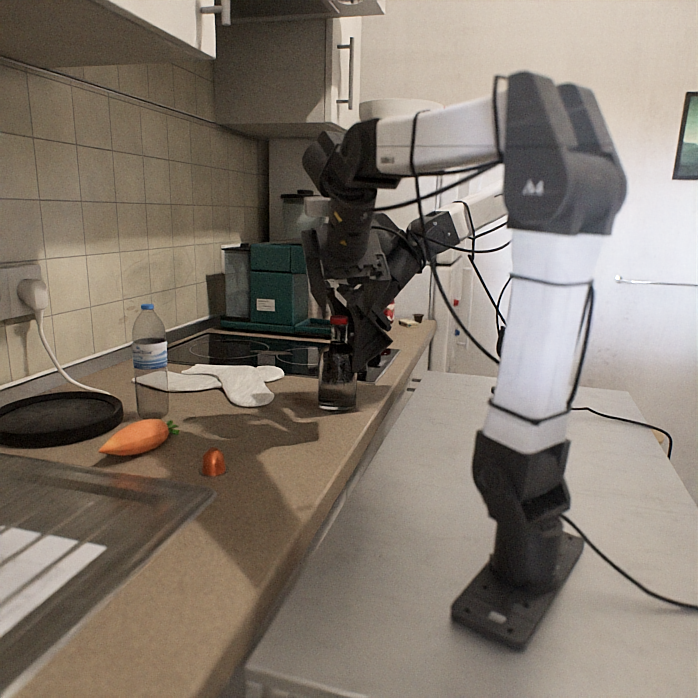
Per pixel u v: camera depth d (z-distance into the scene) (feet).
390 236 2.964
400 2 7.133
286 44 4.609
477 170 1.702
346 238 2.360
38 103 3.067
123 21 2.245
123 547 1.773
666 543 2.082
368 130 2.017
